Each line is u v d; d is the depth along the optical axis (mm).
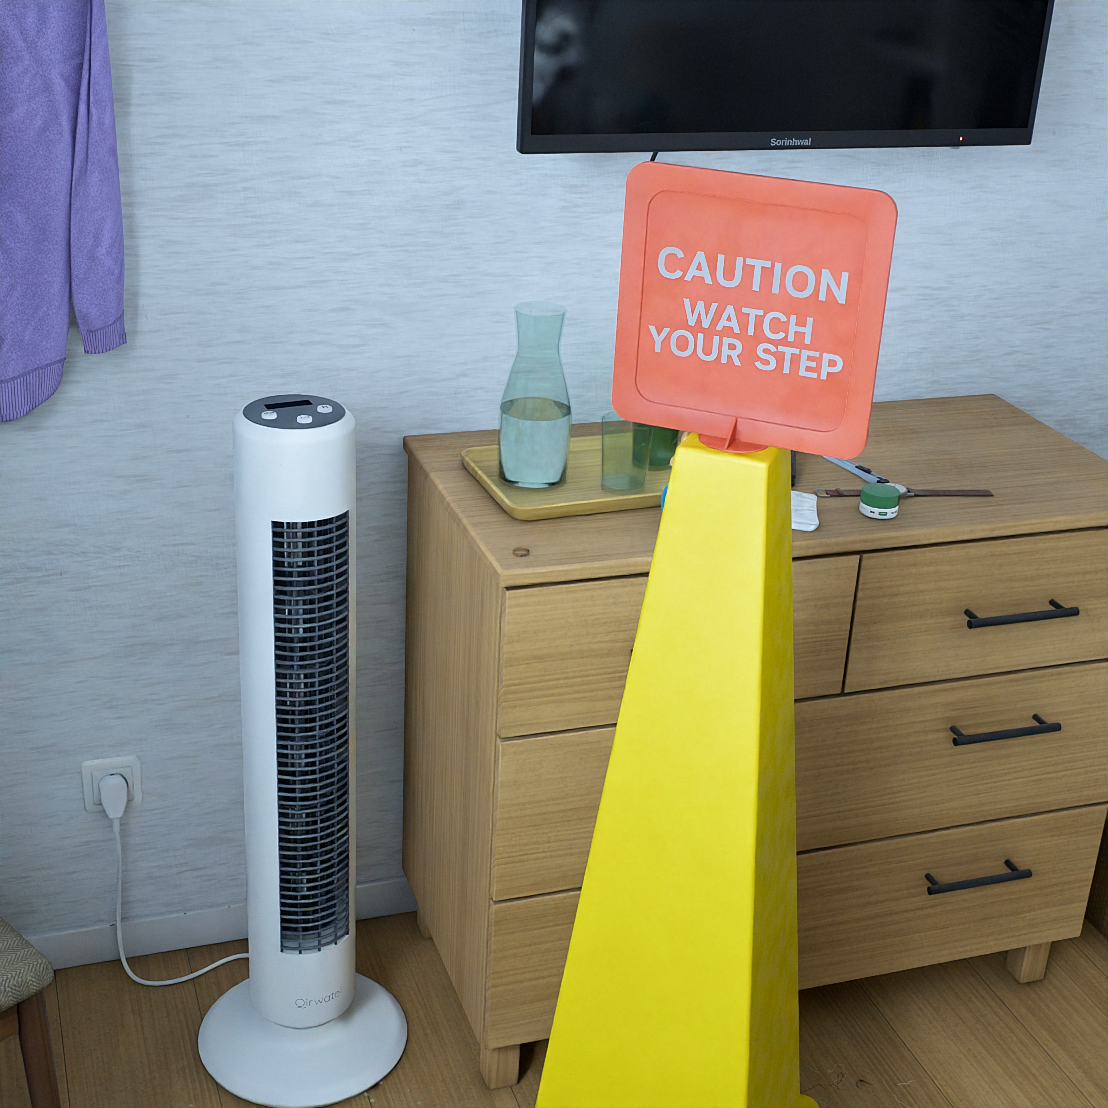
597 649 1990
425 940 2562
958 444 2357
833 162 2346
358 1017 2340
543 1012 2196
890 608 2109
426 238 2198
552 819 2071
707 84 2069
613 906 1767
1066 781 2337
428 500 2212
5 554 2187
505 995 2163
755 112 2105
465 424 2326
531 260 2259
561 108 2021
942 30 2143
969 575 2129
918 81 2161
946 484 2214
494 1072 2261
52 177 1943
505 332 2289
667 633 1656
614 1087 1831
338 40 2059
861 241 1505
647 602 1655
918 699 2186
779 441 1602
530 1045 2359
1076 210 2510
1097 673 2272
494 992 2155
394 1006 2385
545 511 2029
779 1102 1936
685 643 1652
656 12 2011
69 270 2015
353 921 2253
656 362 1623
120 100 2005
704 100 2076
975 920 2392
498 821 2046
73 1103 2213
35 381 2048
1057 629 2216
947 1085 2326
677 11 2019
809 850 2242
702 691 1660
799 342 1562
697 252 1566
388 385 2265
